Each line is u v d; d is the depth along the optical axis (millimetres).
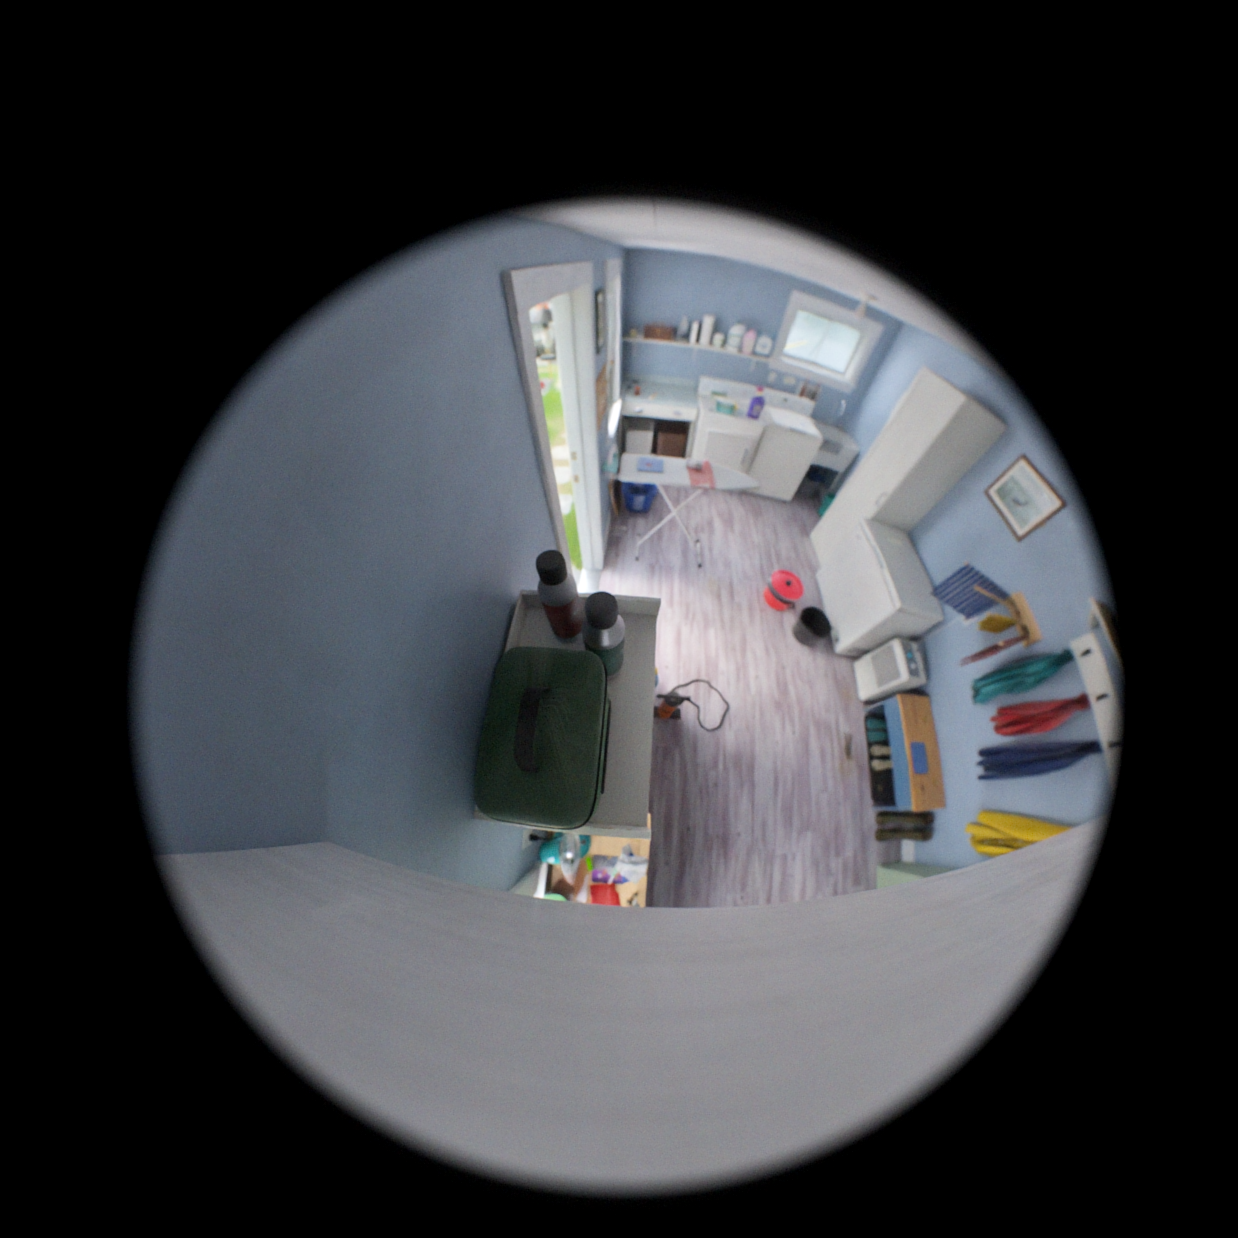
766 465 2710
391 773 340
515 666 467
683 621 2472
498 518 575
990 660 1313
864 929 154
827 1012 84
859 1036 66
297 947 79
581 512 1999
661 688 2273
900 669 1810
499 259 258
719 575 2657
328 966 78
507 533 635
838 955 129
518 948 141
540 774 414
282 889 116
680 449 2858
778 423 2228
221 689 128
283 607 176
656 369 2353
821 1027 76
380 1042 54
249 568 138
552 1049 72
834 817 1979
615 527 2818
